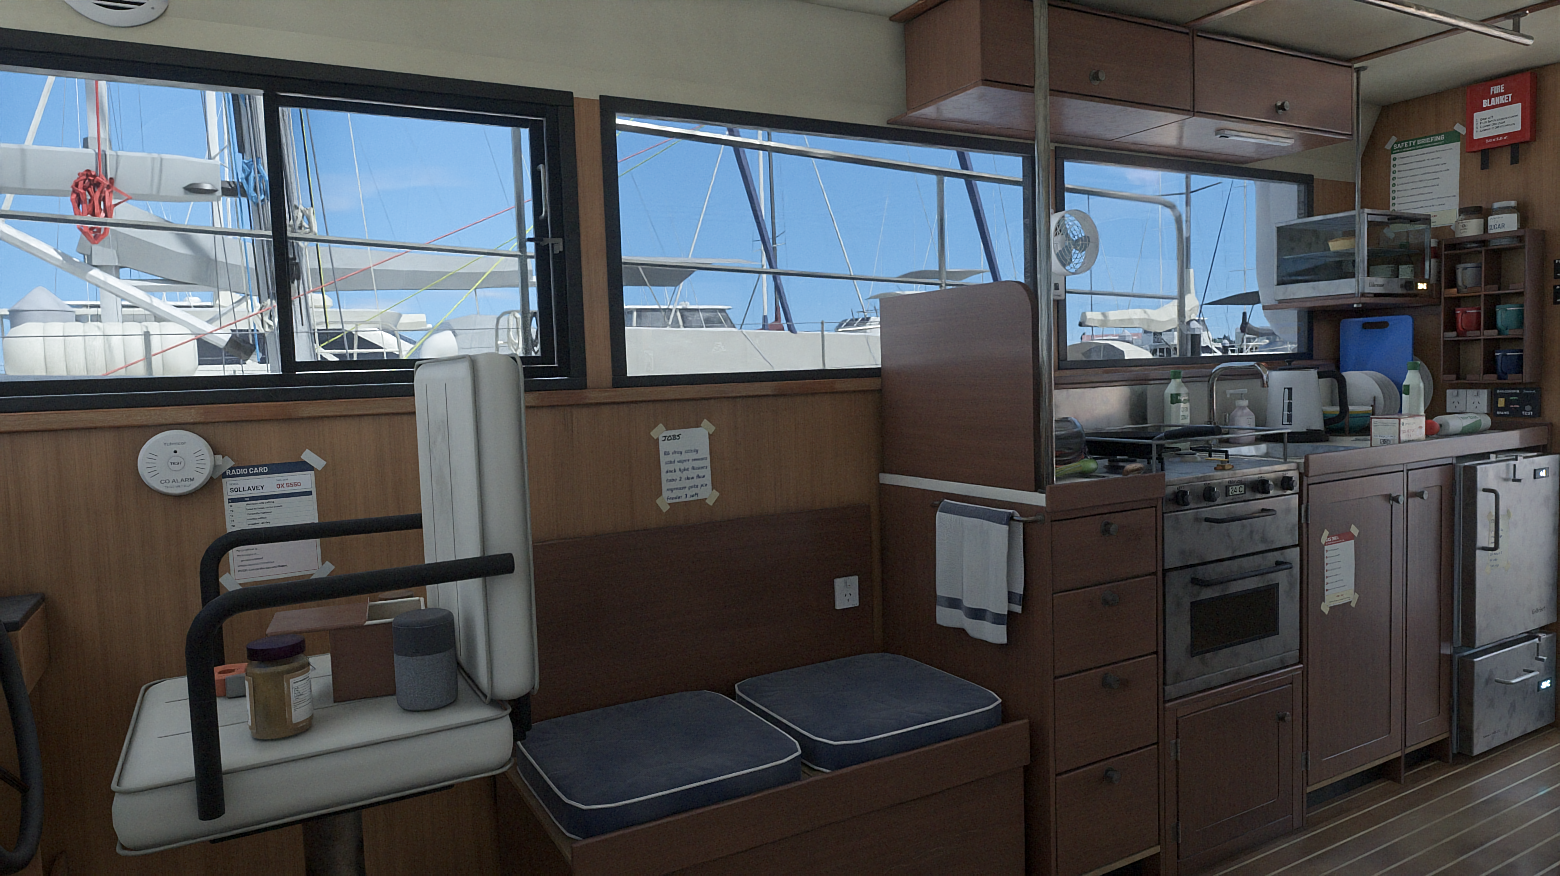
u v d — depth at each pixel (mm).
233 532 1574
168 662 1690
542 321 1993
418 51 1848
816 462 2321
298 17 1738
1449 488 2645
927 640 2277
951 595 2098
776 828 1655
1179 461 2424
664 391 2108
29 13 1560
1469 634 2658
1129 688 2058
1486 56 2745
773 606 2255
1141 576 2073
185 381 1683
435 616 1310
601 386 2052
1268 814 2308
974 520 2013
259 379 1738
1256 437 2990
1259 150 2833
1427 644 2627
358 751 1215
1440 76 2931
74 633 1622
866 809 1746
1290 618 2325
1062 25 2181
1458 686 2702
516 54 1934
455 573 1232
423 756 1248
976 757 1868
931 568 2247
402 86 1833
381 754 1226
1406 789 2560
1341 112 2704
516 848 1806
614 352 2059
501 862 1929
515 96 1936
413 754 1243
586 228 2022
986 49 2077
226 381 1713
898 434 2333
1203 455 2560
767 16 2138
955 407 2142
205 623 1088
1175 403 2678
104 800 1652
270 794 1164
